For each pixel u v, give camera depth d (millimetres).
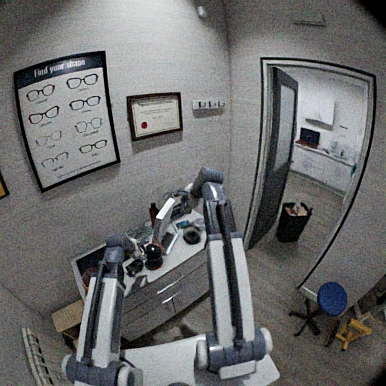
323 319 1004
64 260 971
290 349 884
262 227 2012
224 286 339
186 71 967
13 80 396
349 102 2001
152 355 369
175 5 631
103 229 1093
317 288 1192
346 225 863
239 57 1039
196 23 792
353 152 2422
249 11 678
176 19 708
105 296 377
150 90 898
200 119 1224
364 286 711
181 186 1262
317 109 2663
